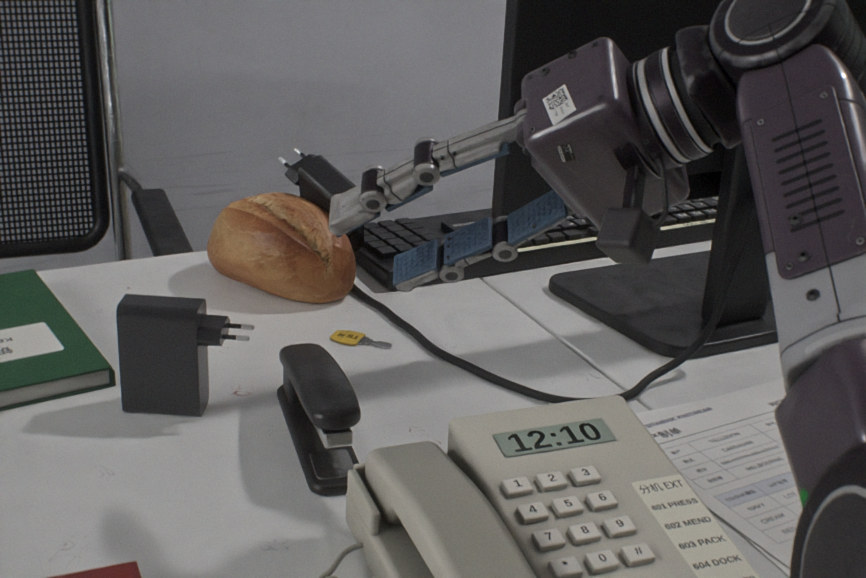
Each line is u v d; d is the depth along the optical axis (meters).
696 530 0.676
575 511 0.675
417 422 0.868
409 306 1.057
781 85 0.584
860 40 0.615
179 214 2.038
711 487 0.803
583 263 1.174
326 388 0.784
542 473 0.705
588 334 1.022
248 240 1.031
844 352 0.472
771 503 0.789
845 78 0.568
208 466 0.799
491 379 0.927
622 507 0.687
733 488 0.804
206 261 1.129
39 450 0.807
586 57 0.655
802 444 0.489
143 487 0.772
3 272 1.939
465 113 2.217
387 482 0.680
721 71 0.625
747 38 0.605
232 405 0.877
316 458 0.798
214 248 1.061
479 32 2.166
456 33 2.145
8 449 0.806
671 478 0.713
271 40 1.995
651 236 0.634
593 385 0.936
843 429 0.459
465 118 2.221
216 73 1.973
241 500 0.764
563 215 0.719
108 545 0.713
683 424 0.881
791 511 0.781
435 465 0.690
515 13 0.861
